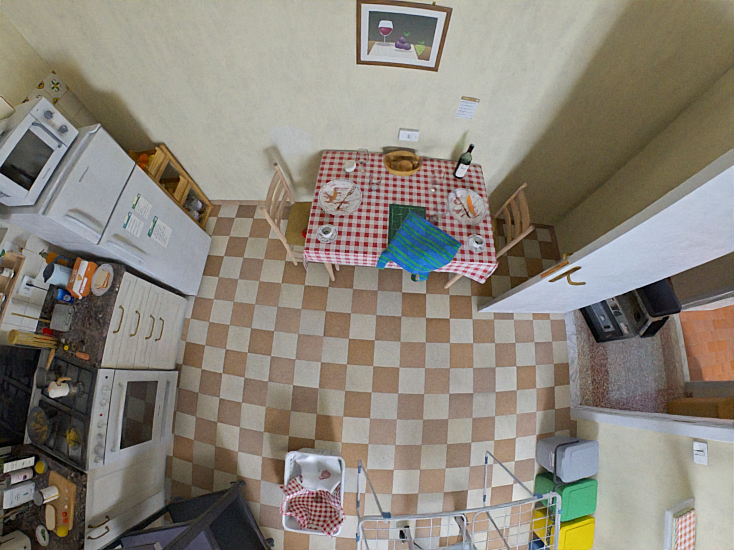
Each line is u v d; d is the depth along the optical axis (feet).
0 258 2.489
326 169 5.368
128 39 2.747
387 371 6.289
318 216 4.944
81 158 2.763
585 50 2.782
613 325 5.857
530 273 7.403
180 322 6.017
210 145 5.389
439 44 3.209
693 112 2.857
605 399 5.973
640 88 3.009
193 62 3.405
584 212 6.307
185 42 3.040
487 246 4.866
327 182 5.243
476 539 4.628
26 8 1.731
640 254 2.888
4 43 1.824
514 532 4.652
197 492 4.769
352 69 3.771
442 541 4.634
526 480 5.212
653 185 3.997
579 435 5.304
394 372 6.286
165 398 5.076
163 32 2.799
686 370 6.198
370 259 4.870
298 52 3.462
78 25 2.270
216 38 3.077
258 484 5.042
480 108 4.265
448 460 5.480
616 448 4.063
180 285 5.834
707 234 2.121
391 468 5.392
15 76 2.175
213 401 5.733
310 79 3.953
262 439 5.492
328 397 5.993
